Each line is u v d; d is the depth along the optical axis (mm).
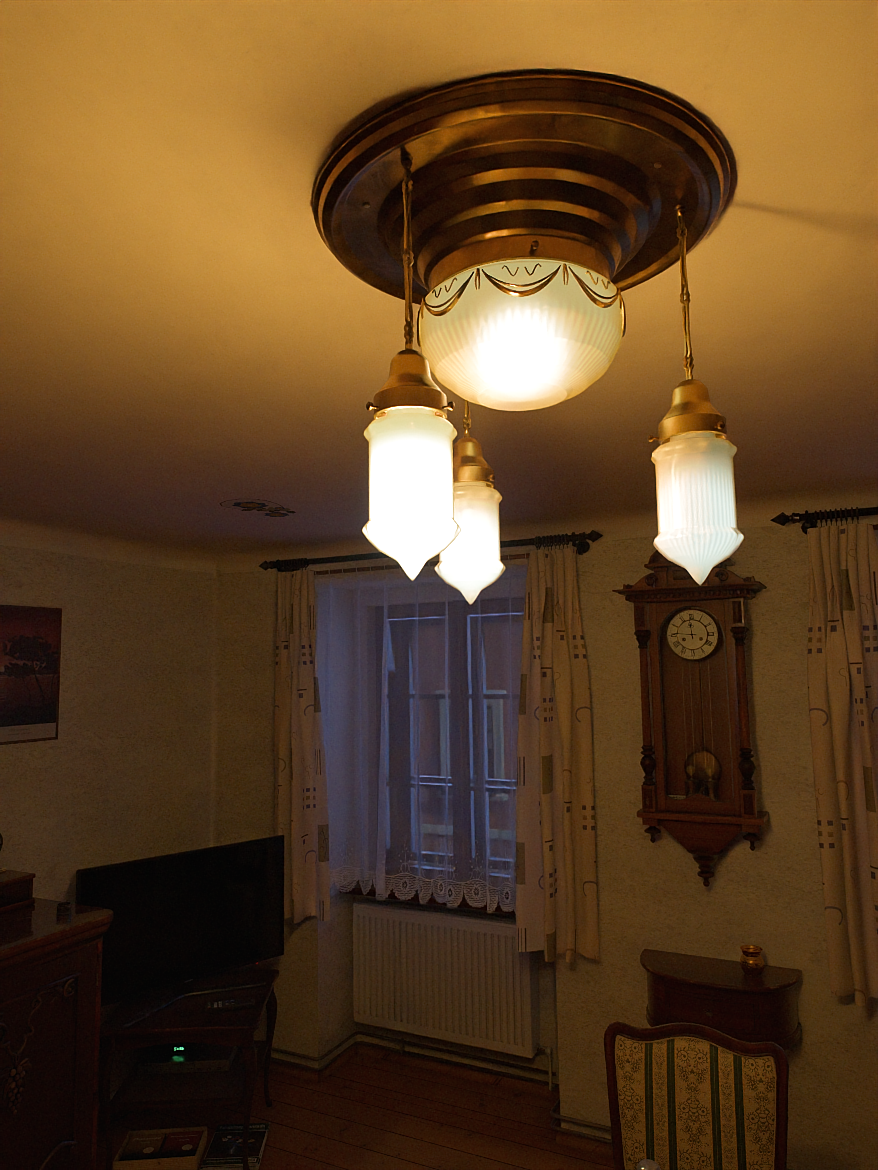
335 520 3349
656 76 856
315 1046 3817
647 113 880
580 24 785
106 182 1026
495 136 918
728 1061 2126
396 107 888
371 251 1164
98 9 760
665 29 793
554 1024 3645
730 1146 2068
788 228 1159
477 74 849
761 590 3114
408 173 953
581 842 3231
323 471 2525
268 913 3633
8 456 2288
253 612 4213
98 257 1209
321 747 3781
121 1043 3097
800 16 780
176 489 2738
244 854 3582
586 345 1002
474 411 1962
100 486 2672
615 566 3386
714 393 1858
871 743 2728
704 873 3019
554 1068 3627
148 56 818
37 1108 2559
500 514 3283
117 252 1196
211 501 2939
